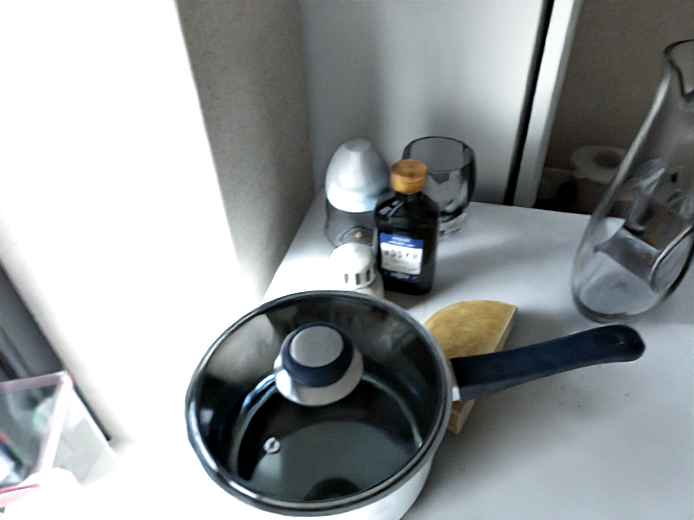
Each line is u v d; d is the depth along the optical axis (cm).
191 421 32.6
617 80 117.2
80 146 48.3
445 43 62.4
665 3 105.9
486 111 66.9
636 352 36.1
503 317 48.1
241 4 48.2
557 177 134.3
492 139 69.2
